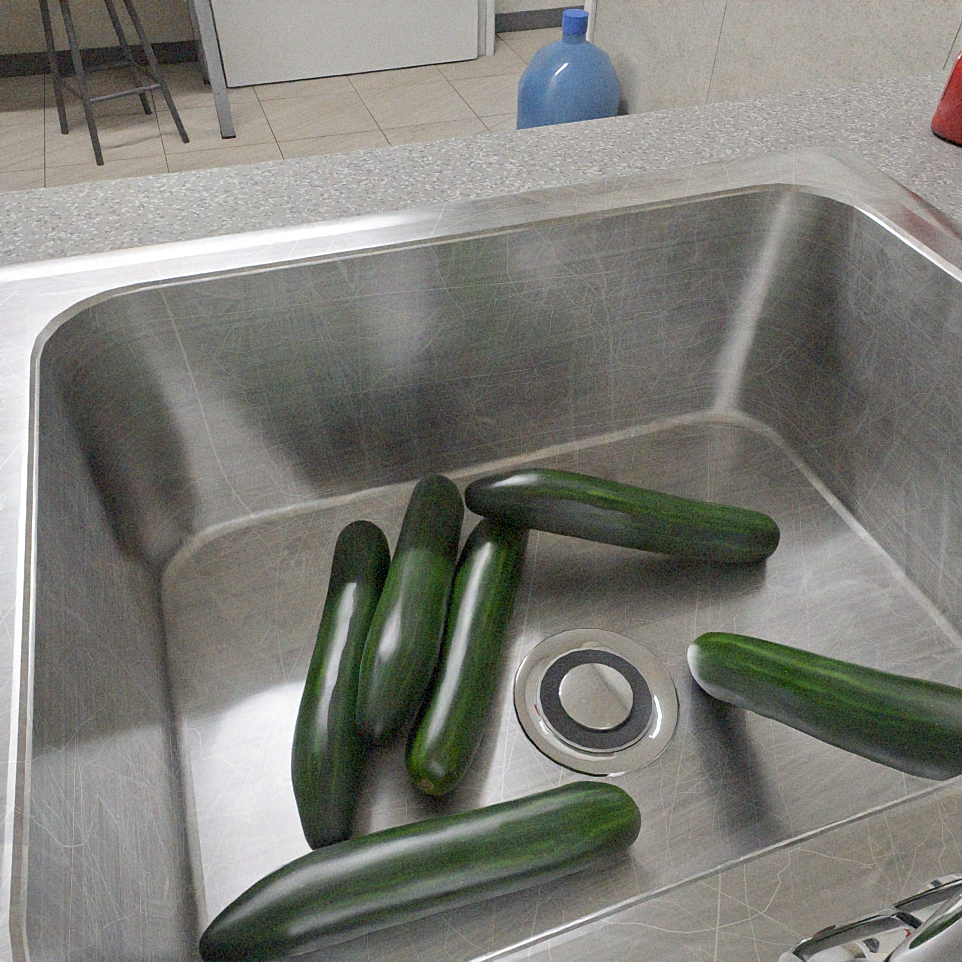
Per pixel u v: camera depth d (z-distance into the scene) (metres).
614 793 0.396
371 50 3.029
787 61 1.629
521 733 0.451
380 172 0.538
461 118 2.821
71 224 0.483
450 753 0.406
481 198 0.507
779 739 0.452
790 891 0.232
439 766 0.403
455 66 3.147
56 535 0.344
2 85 2.912
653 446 0.614
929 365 0.487
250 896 0.359
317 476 0.553
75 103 2.827
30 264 0.445
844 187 0.528
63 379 0.420
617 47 2.212
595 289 0.534
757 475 0.594
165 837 0.377
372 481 0.571
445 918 0.387
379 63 3.068
